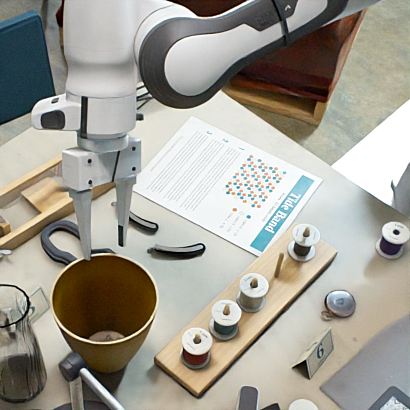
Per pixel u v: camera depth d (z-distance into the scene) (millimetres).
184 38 920
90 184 1061
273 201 1452
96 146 1048
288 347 1287
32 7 2839
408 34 2877
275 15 945
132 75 1030
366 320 1325
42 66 1645
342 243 1410
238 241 1397
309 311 1328
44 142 1500
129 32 998
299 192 1467
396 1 2972
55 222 1383
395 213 1455
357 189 1482
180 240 1393
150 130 1534
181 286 1340
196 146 1515
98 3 966
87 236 1105
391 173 1702
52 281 1330
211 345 1206
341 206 1457
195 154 1504
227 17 933
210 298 1330
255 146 1527
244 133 1544
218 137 1531
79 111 1020
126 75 1020
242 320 1287
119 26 983
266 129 1553
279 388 1246
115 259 1177
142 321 1221
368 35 2864
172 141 1518
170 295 1329
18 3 2845
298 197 1460
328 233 1421
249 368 1262
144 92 1589
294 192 1466
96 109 1016
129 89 1027
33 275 1335
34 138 1504
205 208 1433
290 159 1514
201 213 1427
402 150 1741
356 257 1395
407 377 1268
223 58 940
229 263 1372
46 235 1369
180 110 1568
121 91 1017
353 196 1472
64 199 1388
